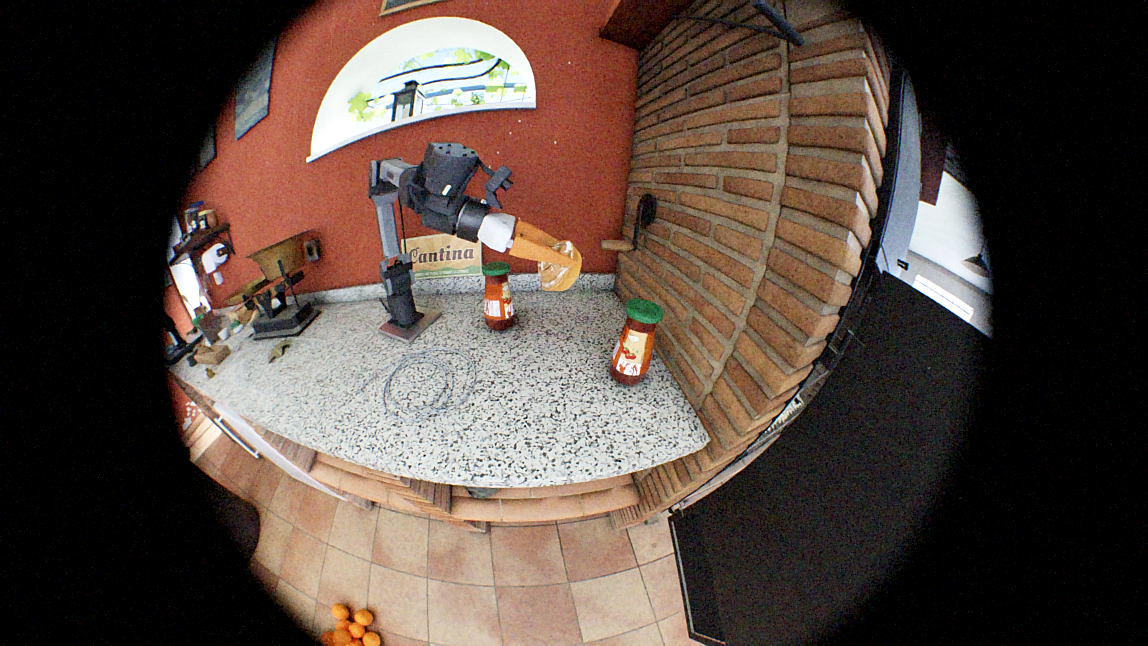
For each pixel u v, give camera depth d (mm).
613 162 602
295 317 364
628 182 644
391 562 371
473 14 204
